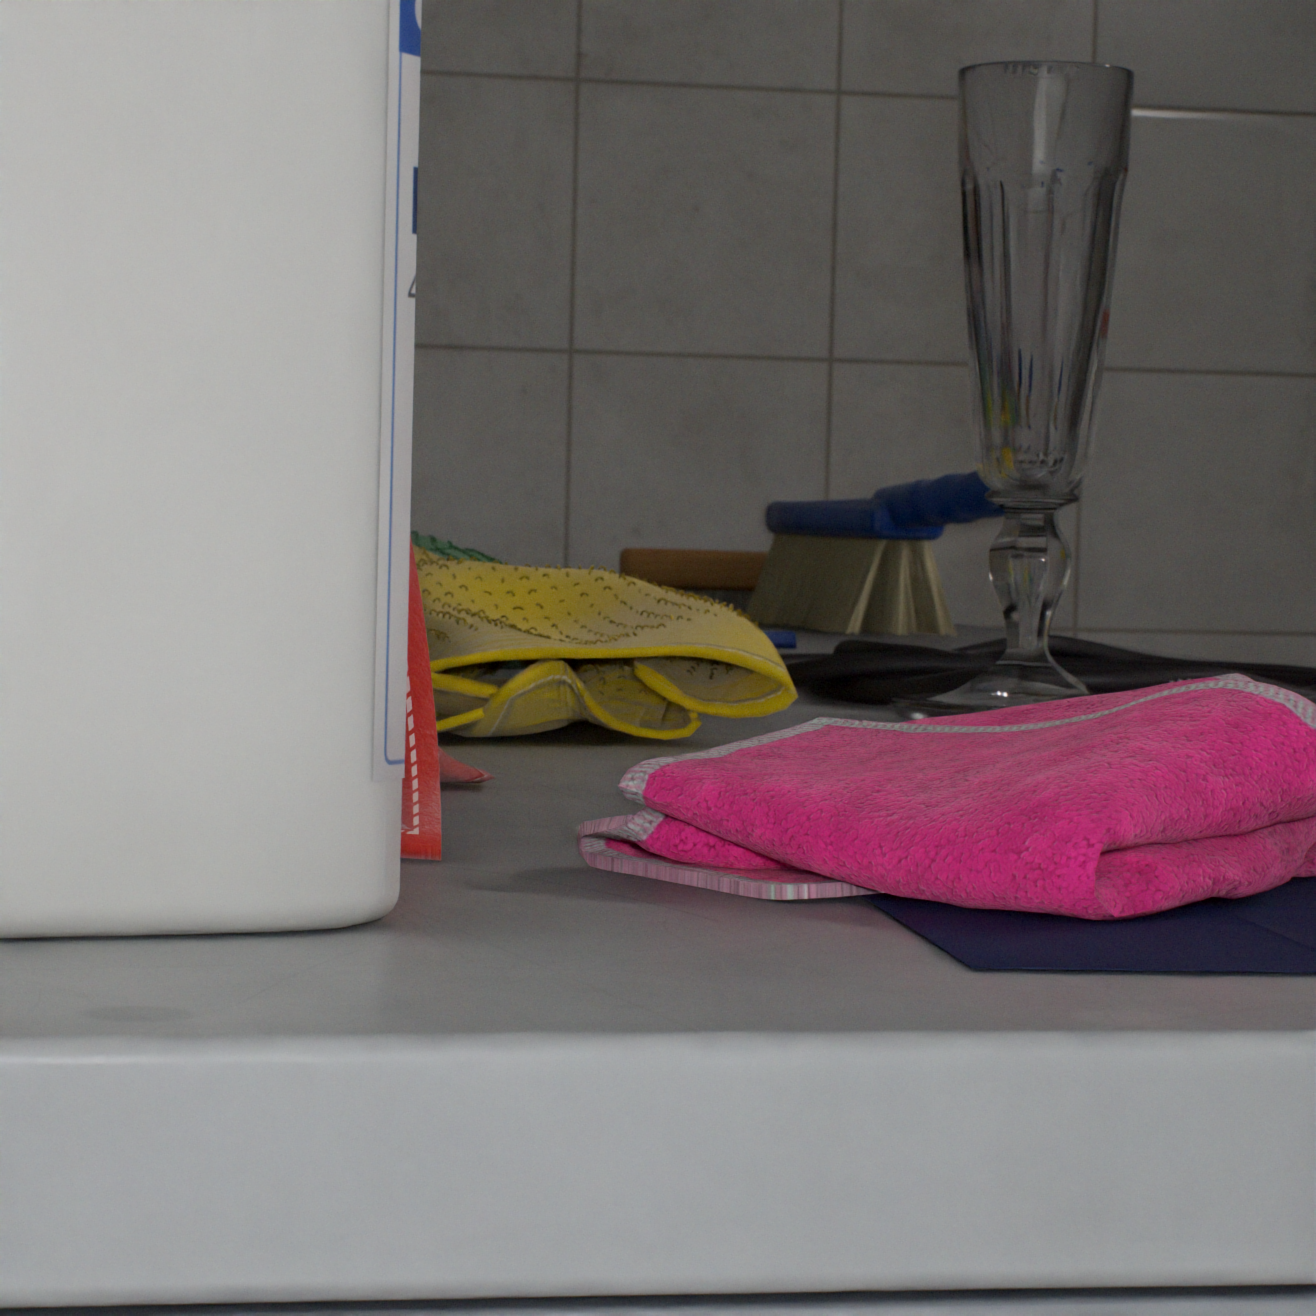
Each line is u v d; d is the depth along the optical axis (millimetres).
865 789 542
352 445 483
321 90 477
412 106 489
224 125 472
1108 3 2065
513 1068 401
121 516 470
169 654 473
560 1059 402
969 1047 412
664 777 555
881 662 1061
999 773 537
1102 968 467
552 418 2014
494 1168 401
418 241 1994
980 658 1056
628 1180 404
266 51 474
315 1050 397
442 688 856
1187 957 480
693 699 872
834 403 2045
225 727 476
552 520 2017
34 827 468
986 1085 412
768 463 2039
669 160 2019
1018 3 2054
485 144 1999
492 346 2005
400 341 488
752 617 1755
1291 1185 420
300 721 480
